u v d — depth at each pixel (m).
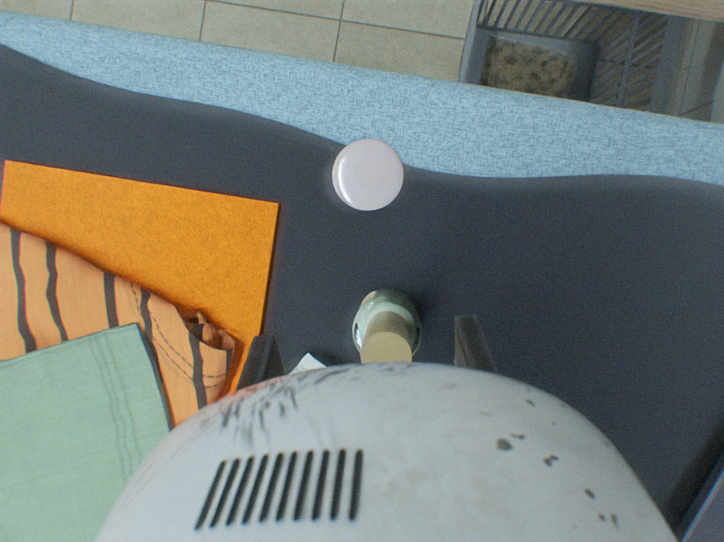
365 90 0.200
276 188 0.204
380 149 0.198
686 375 0.196
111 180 0.205
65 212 0.208
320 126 0.202
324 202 0.202
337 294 0.205
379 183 0.199
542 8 1.029
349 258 0.203
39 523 0.195
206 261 0.204
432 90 0.199
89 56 0.208
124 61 0.207
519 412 0.053
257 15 1.073
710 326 0.194
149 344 0.197
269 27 1.073
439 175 0.198
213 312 0.205
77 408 0.194
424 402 0.052
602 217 0.195
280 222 0.204
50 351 0.192
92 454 0.191
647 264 0.194
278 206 0.203
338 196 0.202
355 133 0.201
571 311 0.198
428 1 1.045
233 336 0.205
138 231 0.206
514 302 0.199
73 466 0.192
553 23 0.967
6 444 0.194
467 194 0.198
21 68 0.209
